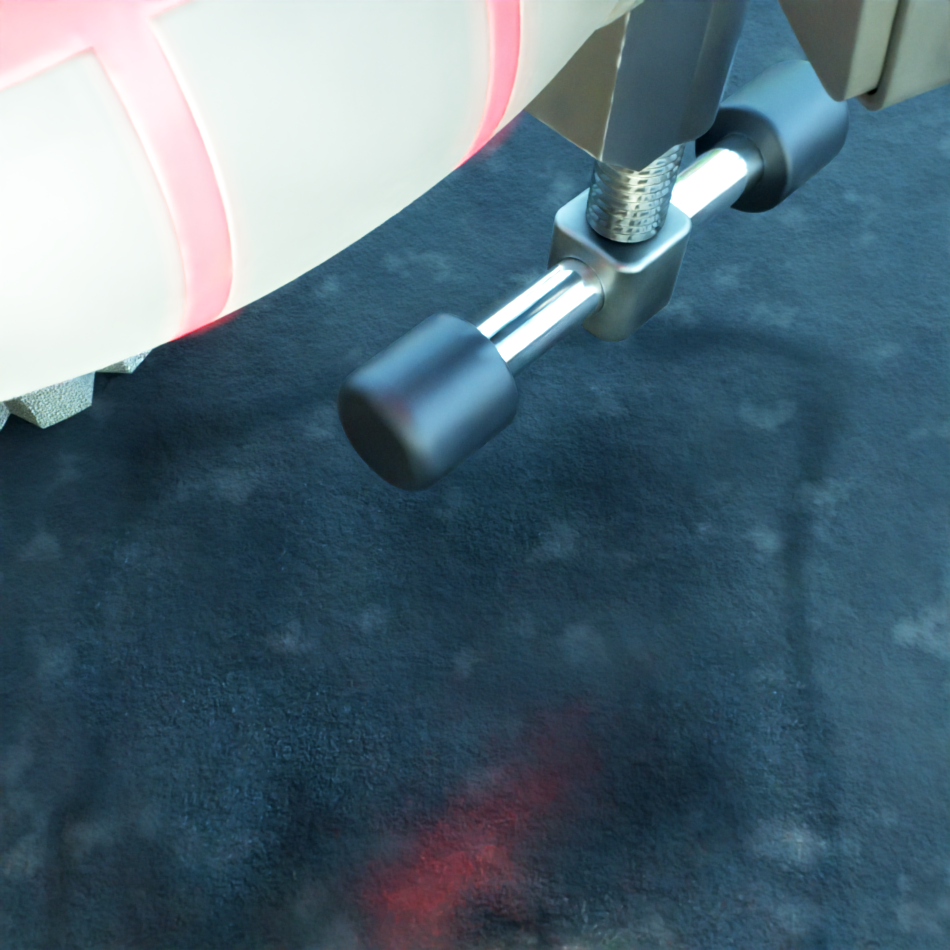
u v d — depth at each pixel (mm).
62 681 169
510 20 74
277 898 152
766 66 211
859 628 161
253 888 153
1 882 156
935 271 187
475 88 75
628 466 176
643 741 157
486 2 72
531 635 165
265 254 70
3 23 56
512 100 81
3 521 182
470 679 163
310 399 187
